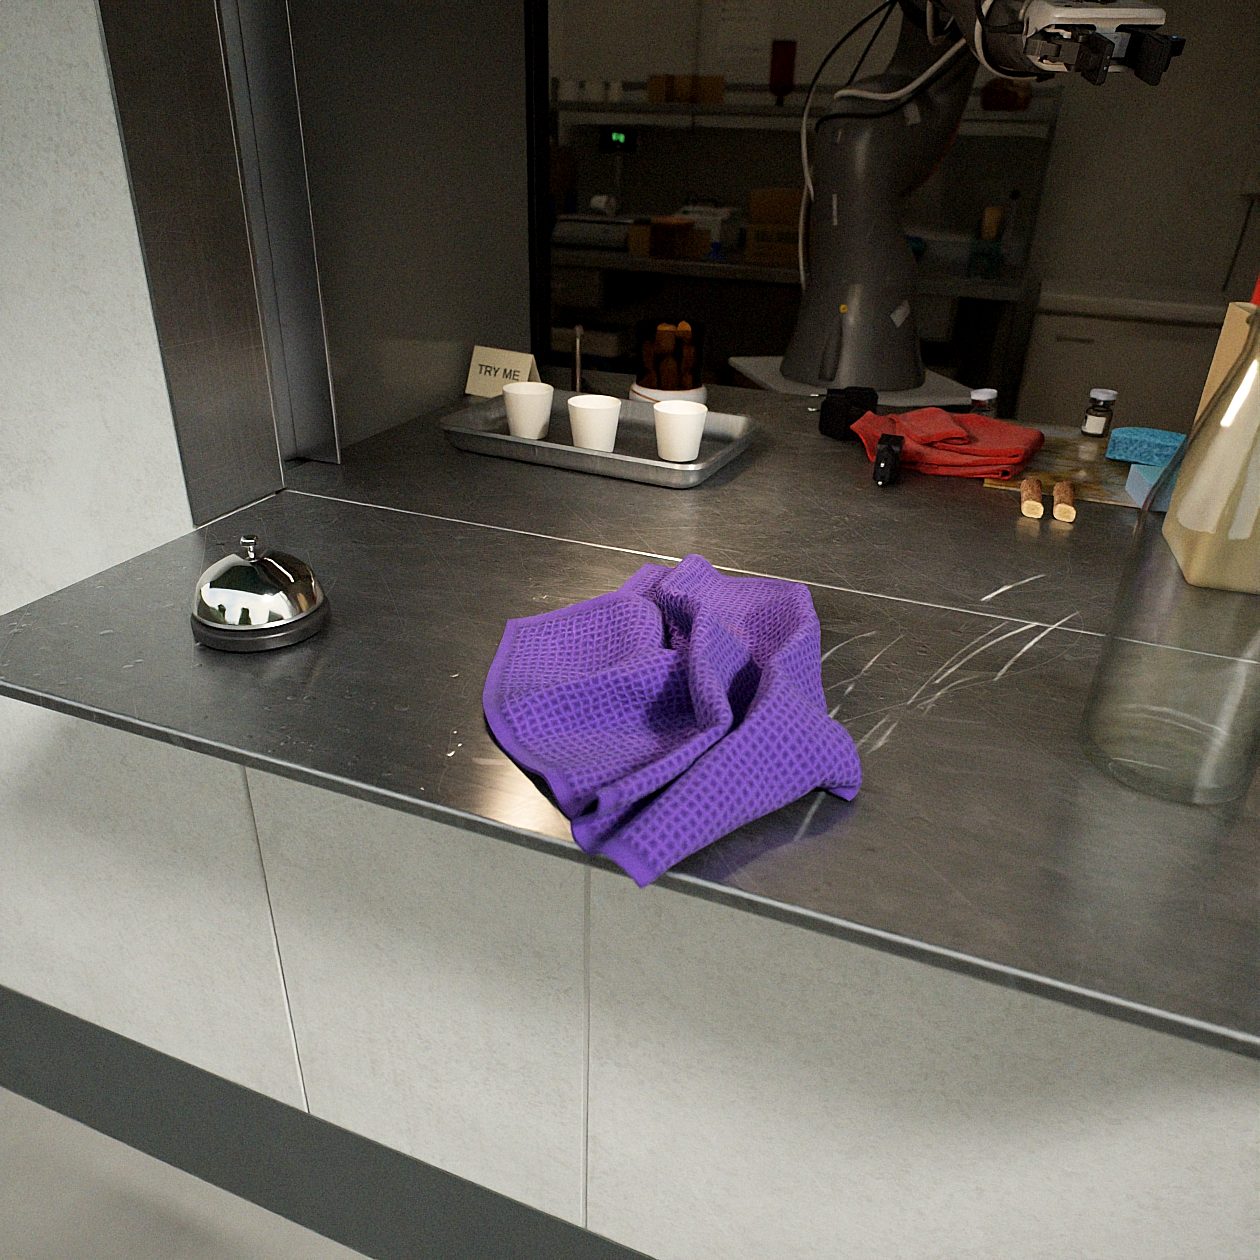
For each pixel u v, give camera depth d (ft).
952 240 11.998
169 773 3.061
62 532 2.766
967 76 4.511
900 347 4.998
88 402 2.516
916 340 5.128
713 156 12.771
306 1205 3.932
